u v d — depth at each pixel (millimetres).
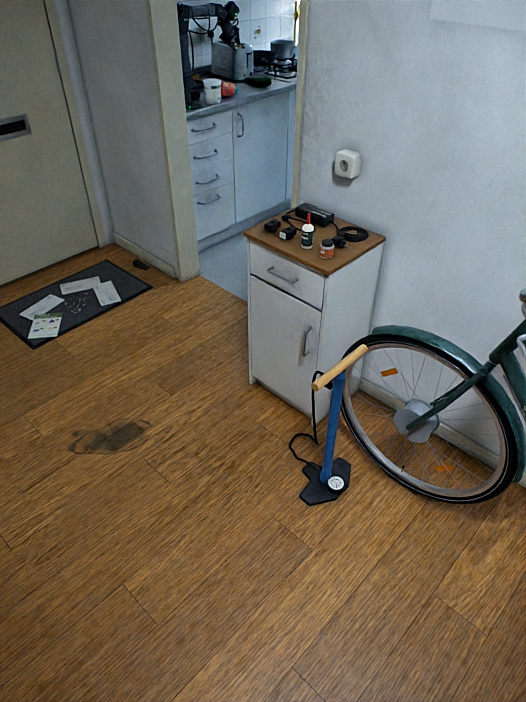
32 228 3062
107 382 2474
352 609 1675
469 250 1742
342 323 2005
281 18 3699
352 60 1715
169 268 3160
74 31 2725
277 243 1887
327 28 1724
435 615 1662
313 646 1590
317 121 1925
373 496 1999
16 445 2180
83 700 1478
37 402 2371
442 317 1945
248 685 1509
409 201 1813
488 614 1665
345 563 1793
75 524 1901
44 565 1782
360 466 2107
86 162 3109
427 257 1869
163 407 2351
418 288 1960
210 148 3025
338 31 1702
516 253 1635
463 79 1504
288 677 1525
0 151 2742
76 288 3068
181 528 1891
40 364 2569
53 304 2943
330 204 2067
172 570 1771
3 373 2518
